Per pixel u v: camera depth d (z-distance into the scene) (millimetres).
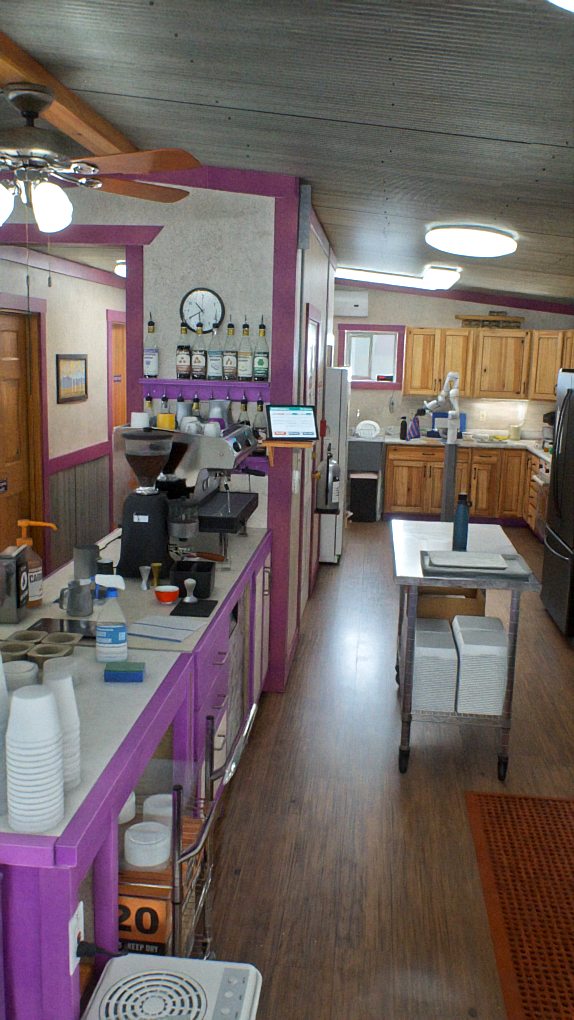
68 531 6518
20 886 1736
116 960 1911
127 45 2632
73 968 1721
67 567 3760
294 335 4507
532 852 3337
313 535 7001
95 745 2101
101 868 1985
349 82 2708
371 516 9731
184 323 4489
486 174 3737
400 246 6587
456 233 5177
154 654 2732
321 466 6765
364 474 9871
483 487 9624
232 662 3749
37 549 6055
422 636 4014
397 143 3393
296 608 5657
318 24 2246
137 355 4597
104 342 7205
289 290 4466
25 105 2965
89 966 2034
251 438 4363
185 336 4575
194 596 3348
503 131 3020
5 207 3011
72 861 1684
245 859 3252
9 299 5278
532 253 6018
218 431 3921
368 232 6063
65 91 3224
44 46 2752
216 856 3266
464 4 2000
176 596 3257
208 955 2526
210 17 2299
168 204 4464
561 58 2261
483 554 3999
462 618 4224
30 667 2458
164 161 2812
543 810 3657
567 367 9086
